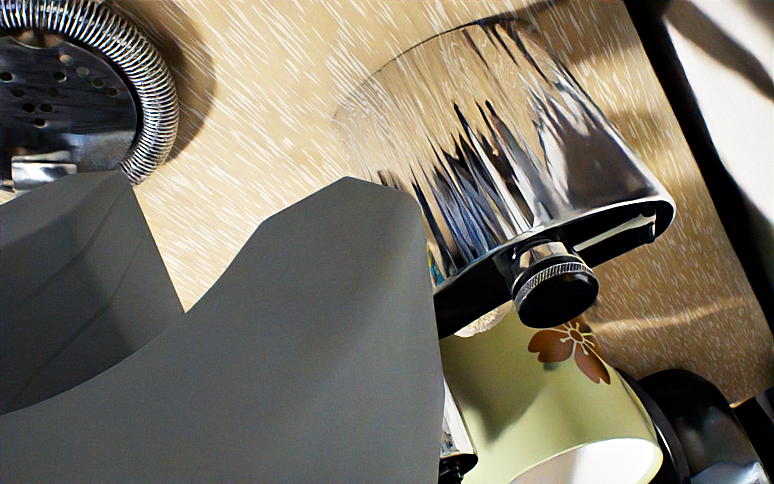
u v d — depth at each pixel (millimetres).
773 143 303
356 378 102
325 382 94
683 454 456
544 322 225
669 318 508
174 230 331
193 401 89
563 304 220
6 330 129
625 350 522
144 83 261
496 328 369
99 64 254
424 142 264
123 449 85
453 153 254
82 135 272
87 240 143
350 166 289
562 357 354
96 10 252
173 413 88
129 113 271
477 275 228
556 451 321
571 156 239
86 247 143
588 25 316
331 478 101
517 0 297
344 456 103
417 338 133
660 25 354
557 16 308
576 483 403
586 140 244
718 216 443
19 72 249
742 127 333
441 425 164
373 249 117
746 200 429
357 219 127
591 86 340
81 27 241
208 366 94
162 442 85
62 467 84
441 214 242
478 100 266
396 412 120
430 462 149
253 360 94
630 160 238
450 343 380
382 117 284
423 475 142
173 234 333
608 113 355
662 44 376
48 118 263
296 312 102
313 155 324
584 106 258
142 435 86
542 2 301
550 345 359
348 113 301
